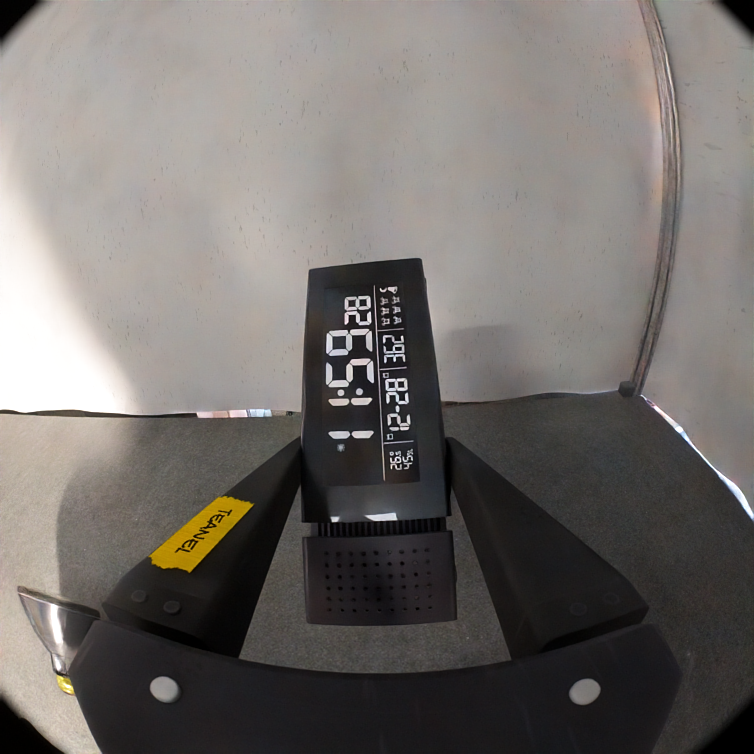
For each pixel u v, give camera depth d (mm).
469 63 259
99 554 216
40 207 267
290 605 211
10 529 196
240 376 412
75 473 300
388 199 339
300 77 256
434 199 339
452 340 410
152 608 55
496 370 426
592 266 374
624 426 380
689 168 272
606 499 283
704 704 63
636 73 245
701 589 162
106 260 317
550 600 64
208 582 69
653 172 314
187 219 320
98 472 309
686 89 210
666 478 290
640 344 417
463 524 278
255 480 127
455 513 290
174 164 289
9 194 243
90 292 332
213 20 208
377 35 248
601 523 259
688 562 192
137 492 293
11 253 286
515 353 420
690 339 341
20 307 327
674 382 376
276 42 232
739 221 219
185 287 353
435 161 319
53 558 193
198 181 303
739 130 161
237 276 355
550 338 420
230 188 310
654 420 384
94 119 232
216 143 286
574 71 259
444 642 185
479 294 381
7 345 341
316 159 299
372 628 197
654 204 334
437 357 423
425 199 340
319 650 180
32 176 243
